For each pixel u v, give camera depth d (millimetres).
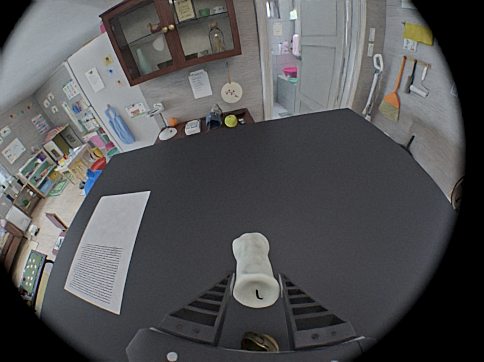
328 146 509
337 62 1064
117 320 204
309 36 1285
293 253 284
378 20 612
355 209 310
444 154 426
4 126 1367
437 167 498
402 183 298
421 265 125
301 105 1999
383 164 374
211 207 431
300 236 309
